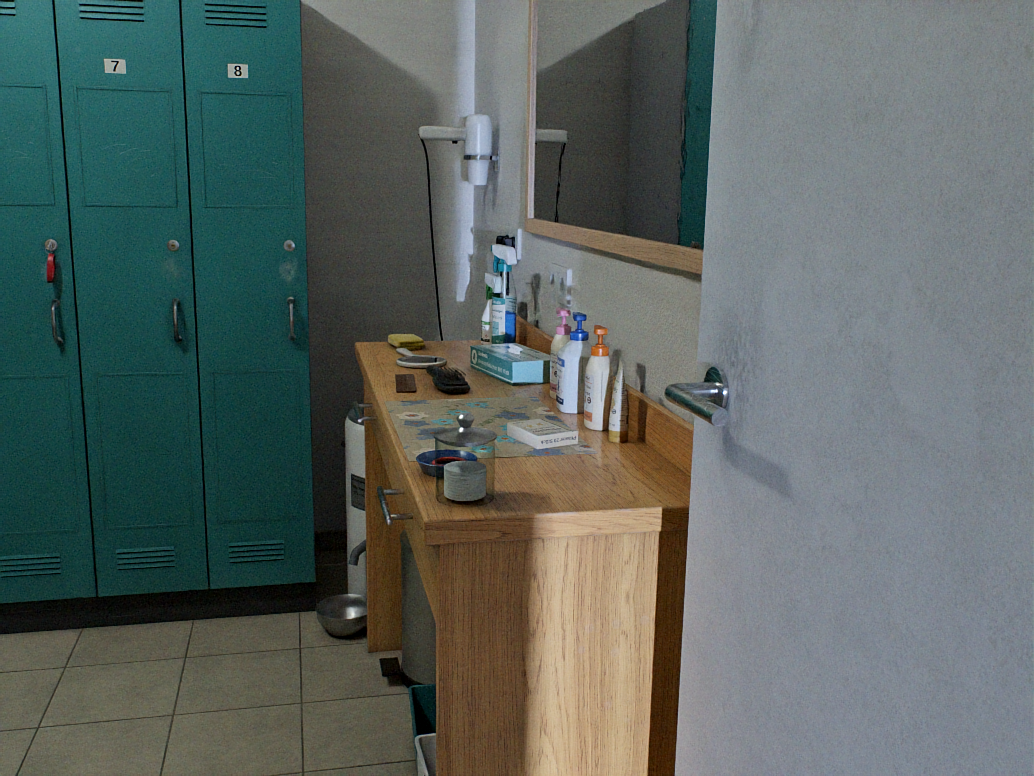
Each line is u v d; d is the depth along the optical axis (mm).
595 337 2032
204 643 2785
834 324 876
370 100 3205
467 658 1329
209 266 2706
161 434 2769
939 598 753
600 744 1400
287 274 2754
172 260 2682
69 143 2570
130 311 2686
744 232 1031
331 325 3324
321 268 3279
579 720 1385
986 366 695
